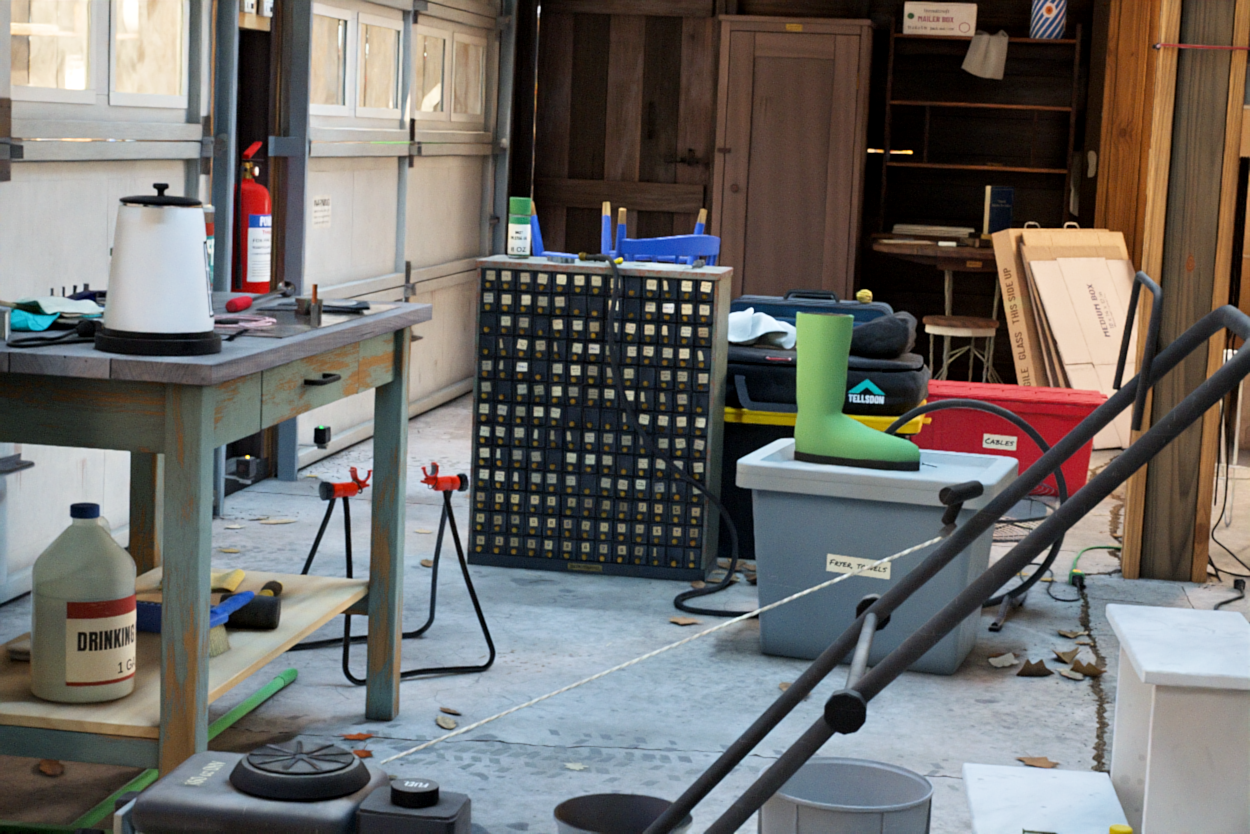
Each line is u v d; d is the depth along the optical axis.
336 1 7.353
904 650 2.202
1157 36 9.271
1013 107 9.635
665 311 5.612
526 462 5.727
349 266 7.692
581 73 10.289
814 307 7.240
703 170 10.246
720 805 3.800
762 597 4.892
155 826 2.487
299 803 2.488
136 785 3.648
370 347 3.982
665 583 5.649
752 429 5.933
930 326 8.743
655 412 5.649
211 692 3.388
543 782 3.888
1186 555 5.967
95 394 3.149
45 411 3.165
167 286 3.130
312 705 4.330
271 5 6.682
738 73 9.527
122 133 5.553
